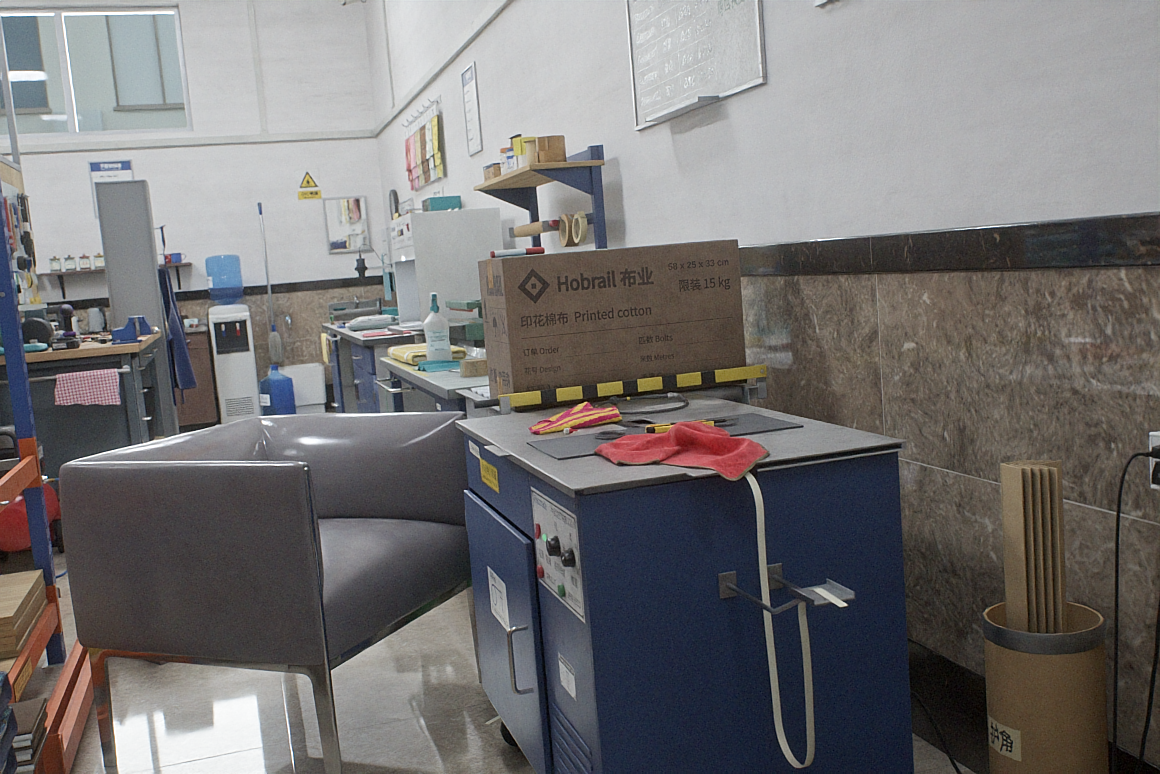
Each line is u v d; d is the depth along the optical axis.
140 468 2.461
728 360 2.762
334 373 7.242
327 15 9.299
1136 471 1.772
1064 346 1.894
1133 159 1.733
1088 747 1.749
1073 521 1.921
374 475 2.878
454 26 6.173
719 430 1.940
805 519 1.814
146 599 2.490
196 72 9.035
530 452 2.030
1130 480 1.786
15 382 3.316
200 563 2.414
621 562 1.724
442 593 2.773
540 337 2.614
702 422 2.114
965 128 2.109
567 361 2.639
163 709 2.980
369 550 2.594
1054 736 1.743
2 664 2.853
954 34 2.109
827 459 1.807
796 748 1.845
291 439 2.996
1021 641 1.745
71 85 8.875
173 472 2.421
